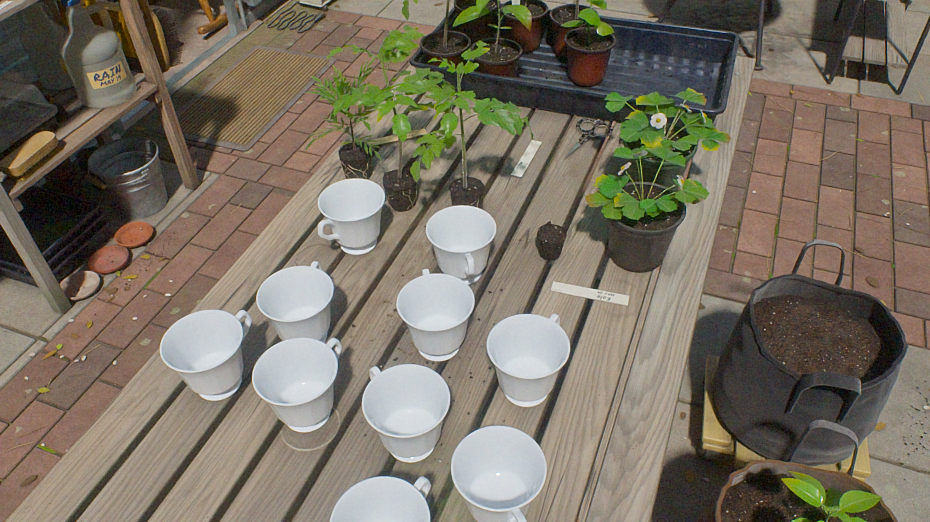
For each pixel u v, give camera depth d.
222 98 2.860
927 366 1.847
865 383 1.350
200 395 0.855
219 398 0.850
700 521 1.236
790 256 2.146
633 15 3.288
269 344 0.913
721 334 1.940
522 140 1.215
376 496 0.694
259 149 2.613
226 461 0.795
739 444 1.584
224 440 0.814
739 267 2.119
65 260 2.129
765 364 1.422
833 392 1.360
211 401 0.852
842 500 1.070
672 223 0.933
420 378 0.784
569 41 1.306
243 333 0.862
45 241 2.171
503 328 0.824
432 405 0.794
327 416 0.828
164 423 0.832
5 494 1.660
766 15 3.246
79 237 2.155
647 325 0.918
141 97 2.126
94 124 2.022
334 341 0.811
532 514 0.741
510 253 1.019
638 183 0.985
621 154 0.972
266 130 2.690
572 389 0.851
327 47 3.146
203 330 0.855
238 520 0.745
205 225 2.328
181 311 2.053
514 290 0.968
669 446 1.702
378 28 3.261
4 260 2.099
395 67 3.005
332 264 1.017
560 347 0.811
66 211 2.270
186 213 2.364
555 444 0.799
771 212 2.290
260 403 0.849
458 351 0.896
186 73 3.011
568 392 0.848
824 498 1.096
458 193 1.042
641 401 0.836
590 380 0.859
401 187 1.057
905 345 1.382
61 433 1.774
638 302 0.946
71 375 1.901
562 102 1.253
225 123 2.725
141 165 2.409
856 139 2.559
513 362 0.855
